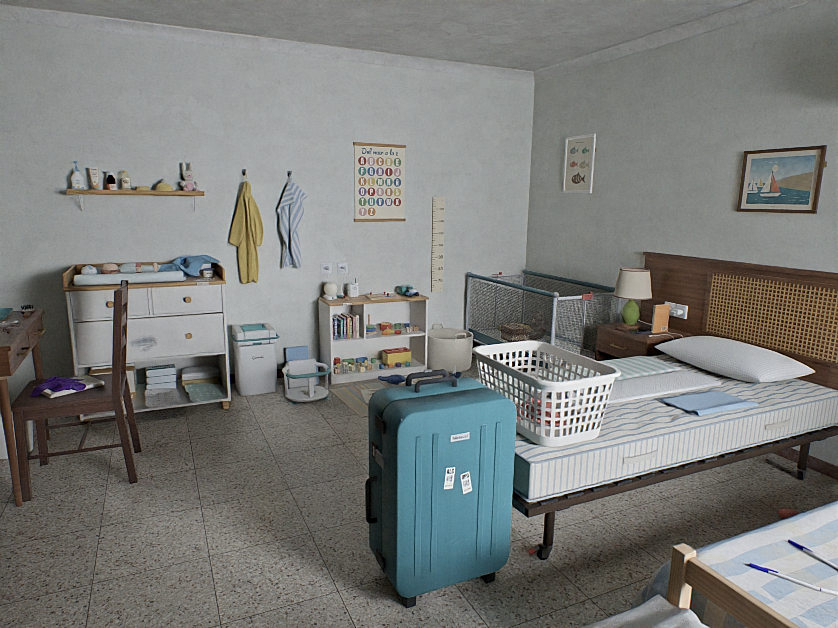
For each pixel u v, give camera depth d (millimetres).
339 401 3939
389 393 1970
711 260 3439
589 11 3277
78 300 3271
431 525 1900
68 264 3708
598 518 2527
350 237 4477
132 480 2778
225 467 2958
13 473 2525
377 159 4442
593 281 4433
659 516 2549
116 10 3366
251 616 1910
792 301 3032
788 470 3004
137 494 2680
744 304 3277
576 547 2313
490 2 3148
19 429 2542
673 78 3630
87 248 3736
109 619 1888
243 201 4022
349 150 4344
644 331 3632
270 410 3756
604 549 2302
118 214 3774
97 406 2661
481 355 2360
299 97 4117
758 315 3210
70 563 2172
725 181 3356
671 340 3553
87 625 1861
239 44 3874
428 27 3621
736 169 3287
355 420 3606
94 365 3372
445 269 4888
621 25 3530
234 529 2408
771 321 3140
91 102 3594
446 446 1868
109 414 3458
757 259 3213
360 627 1867
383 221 4554
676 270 3692
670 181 3709
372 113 4365
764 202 3143
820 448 2979
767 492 2773
